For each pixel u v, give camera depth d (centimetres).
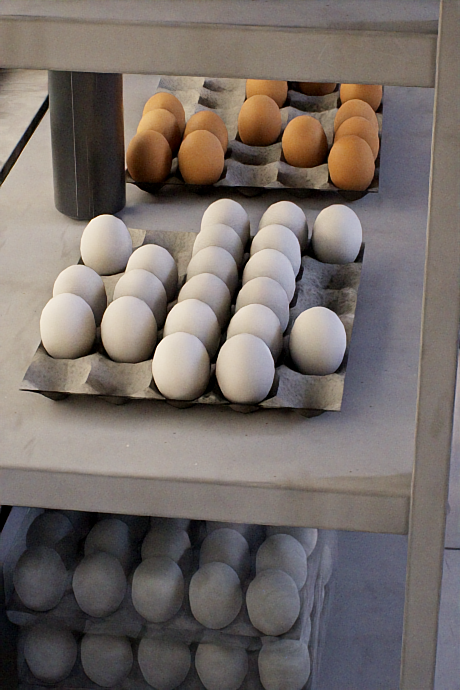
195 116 167.0
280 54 107.2
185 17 108.0
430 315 113.9
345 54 106.7
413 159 173.1
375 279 150.1
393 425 129.2
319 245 148.3
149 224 159.9
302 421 129.7
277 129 171.2
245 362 127.1
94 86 153.4
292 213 148.1
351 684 155.9
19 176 169.5
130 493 124.2
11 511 179.7
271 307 135.5
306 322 131.2
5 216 161.4
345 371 132.3
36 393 133.3
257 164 170.3
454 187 109.5
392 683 156.0
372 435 128.0
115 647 141.5
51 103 155.9
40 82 193.8
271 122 170.5
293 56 107.2
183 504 124.1
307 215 161.6
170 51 108.1
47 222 160.3
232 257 141.7
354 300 142.5
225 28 106.9
